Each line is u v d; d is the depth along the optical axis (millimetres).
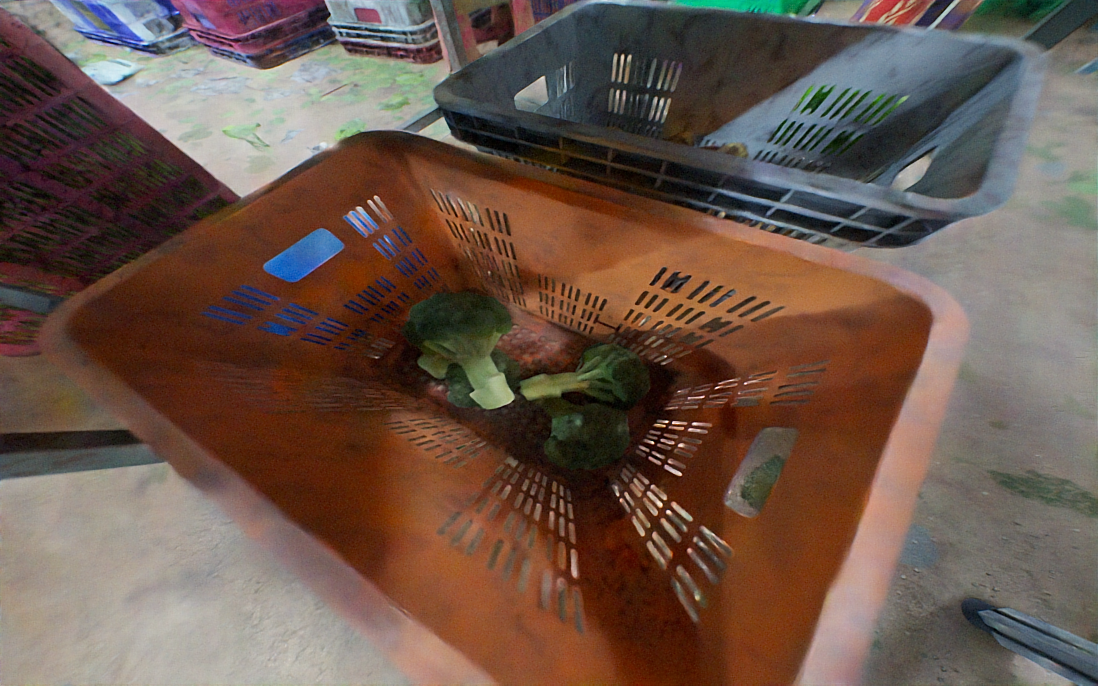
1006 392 431
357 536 153
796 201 249
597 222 253
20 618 384
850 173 431
